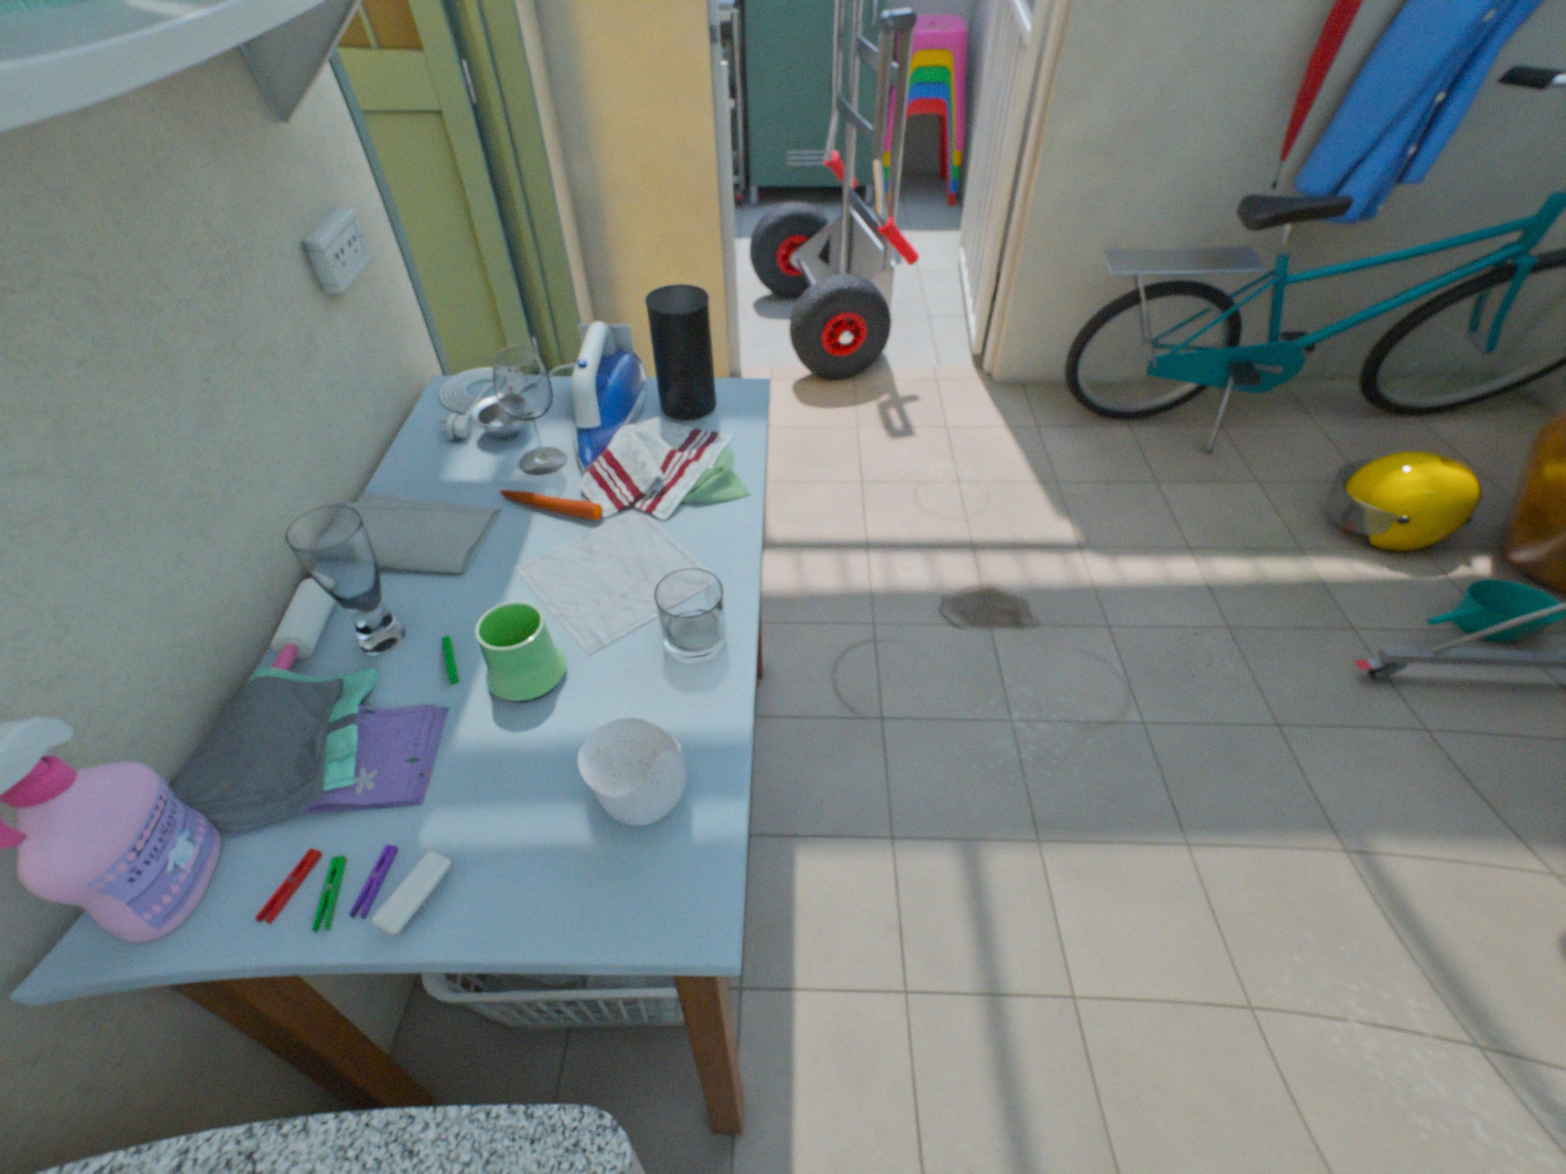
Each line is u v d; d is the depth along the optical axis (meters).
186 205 0.978
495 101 2.168
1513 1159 1.396
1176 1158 1.343
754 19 3.591
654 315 1.281
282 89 1.120
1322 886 1.642
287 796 0.897
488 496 1.271
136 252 0.910
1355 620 2.130
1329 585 2.219
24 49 0.542
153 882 0.775
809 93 3.779
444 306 2.517
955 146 3.927
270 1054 1.146
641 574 1.143
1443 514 2.184
